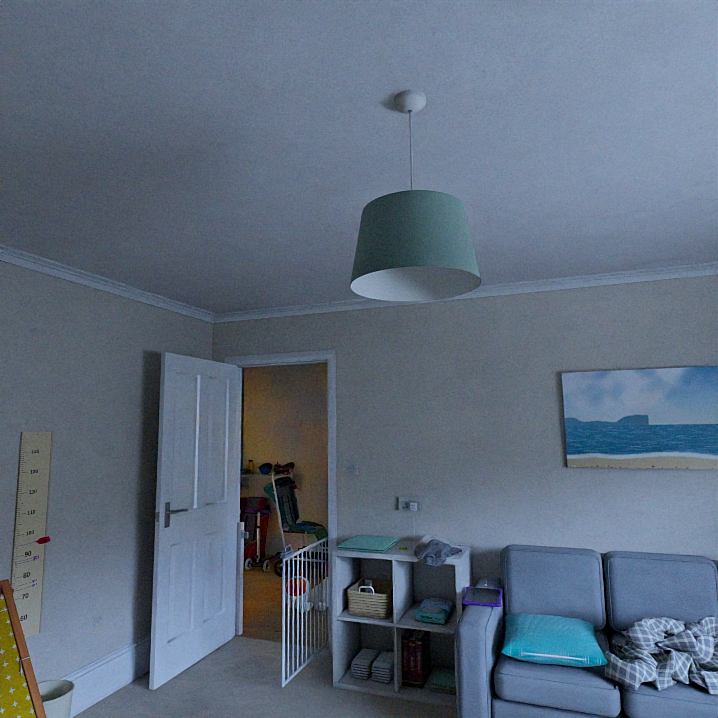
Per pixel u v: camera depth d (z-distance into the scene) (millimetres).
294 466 6296
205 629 3476
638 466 2957
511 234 2455
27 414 2641
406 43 1224
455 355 3427
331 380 3699
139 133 1580
